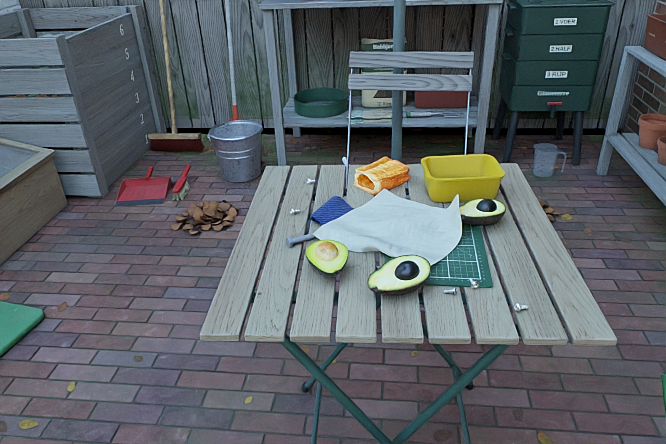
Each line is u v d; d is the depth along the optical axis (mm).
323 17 3042
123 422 1527
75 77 2488
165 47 3045
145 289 2062
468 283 867
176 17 3134
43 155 2493
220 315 827
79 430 1506
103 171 2805
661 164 2325
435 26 3000
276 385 1618
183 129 3988
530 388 1570
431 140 3242
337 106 2905
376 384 1606
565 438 1419
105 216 2581
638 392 1545
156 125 3391
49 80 2437
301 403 1556
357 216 1063
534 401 1528
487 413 1499
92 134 2638
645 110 2912
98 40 2731
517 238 983
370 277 846
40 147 2549
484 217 987
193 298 2004
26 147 2524
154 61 3283
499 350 857
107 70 2822
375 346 1746
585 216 2400
